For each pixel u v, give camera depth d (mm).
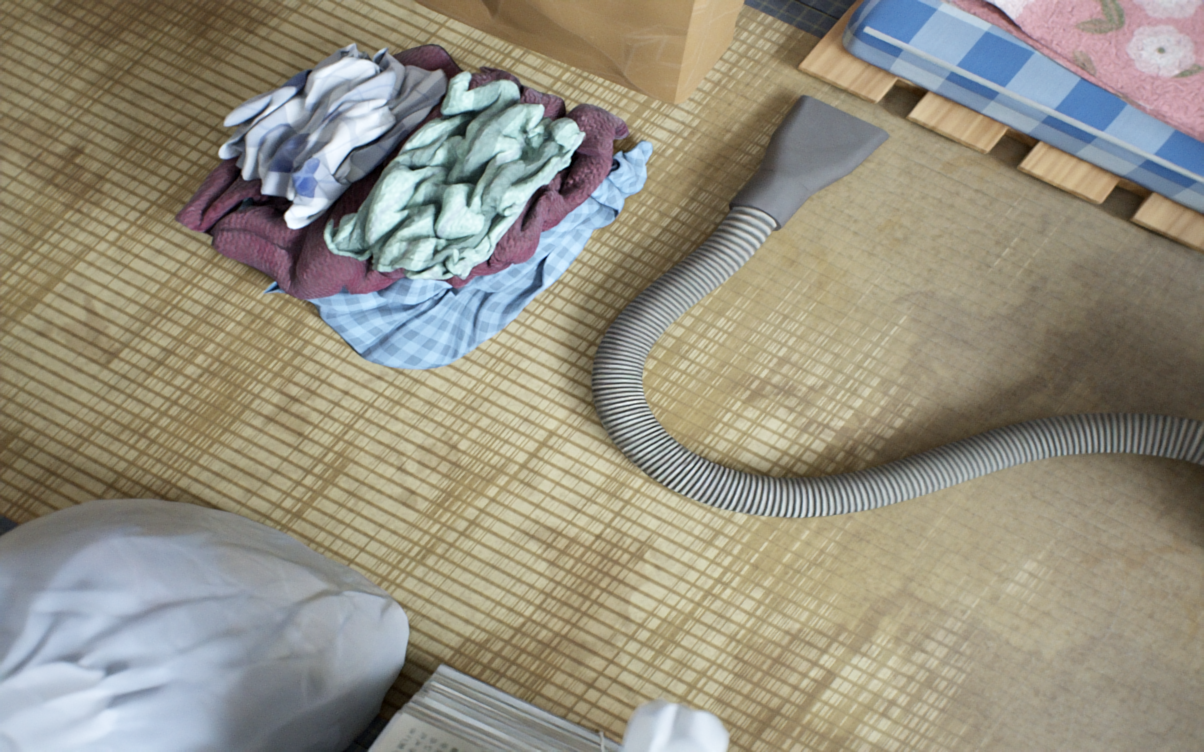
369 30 992
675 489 878
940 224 955
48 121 973
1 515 899
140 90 979
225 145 816
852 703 871
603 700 871
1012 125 928
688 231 953
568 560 894
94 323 934
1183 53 880
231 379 924
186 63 985
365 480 907
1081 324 937
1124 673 876
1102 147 891
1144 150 876
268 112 799
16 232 951
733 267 907
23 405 919
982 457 870
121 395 921
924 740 865
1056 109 882
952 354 931
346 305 908
